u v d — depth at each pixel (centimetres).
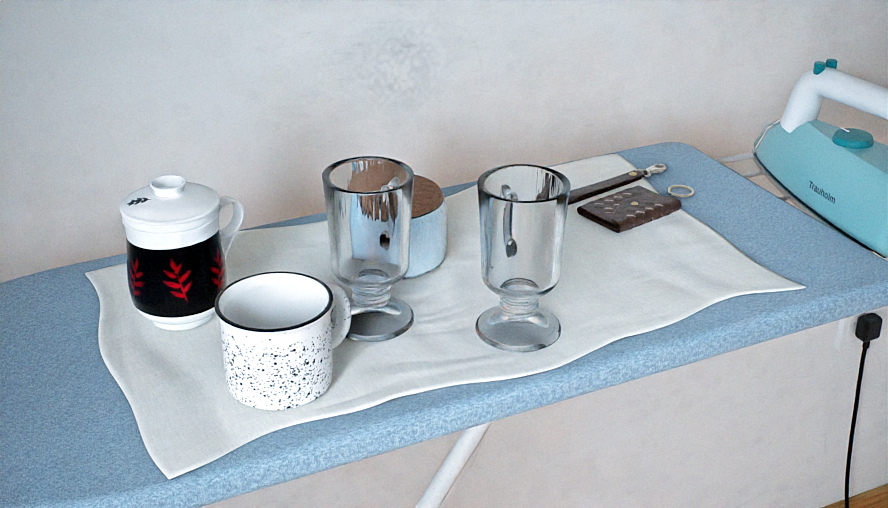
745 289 115.7
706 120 168.2
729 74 166.6
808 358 199.1
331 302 97.8
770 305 113.5
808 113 136.5
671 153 143.8
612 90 159.0
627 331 109.0
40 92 126.7
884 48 177.4
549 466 183.0
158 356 105.5
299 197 145.2
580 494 188.6
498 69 150.0
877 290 117.1
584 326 110.0
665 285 116.5
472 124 151.7
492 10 146.2
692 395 190.5
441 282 116.7
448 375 103.0
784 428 204.0
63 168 131.1
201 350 106.4
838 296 115.4
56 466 92.5
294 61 137.7
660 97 163.0
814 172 132.7
